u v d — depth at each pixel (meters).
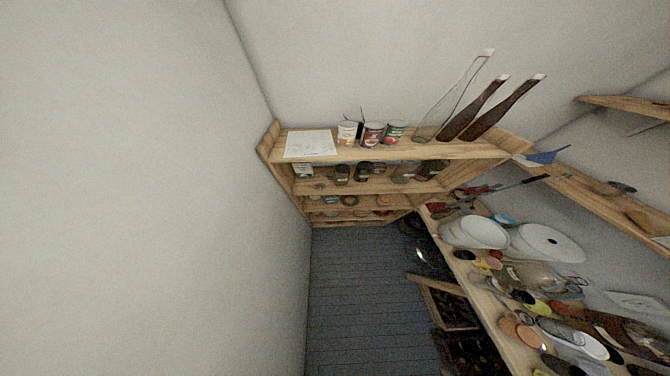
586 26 0.407
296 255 0.952
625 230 0.491
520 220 0.930
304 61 0.459
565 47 0.448
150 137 0.187
